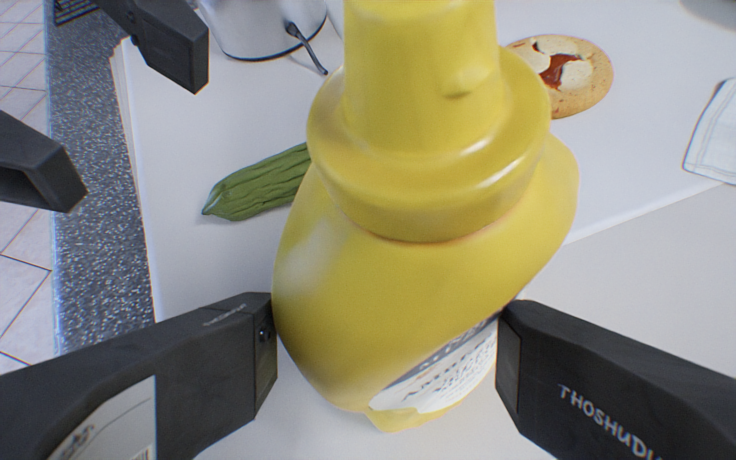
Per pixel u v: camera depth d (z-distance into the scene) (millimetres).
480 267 65
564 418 76
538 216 68
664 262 210
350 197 58
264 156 307
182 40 125
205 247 270
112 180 335
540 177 69
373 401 95
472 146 55
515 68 63
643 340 192
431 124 52
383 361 73
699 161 235
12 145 92
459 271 65
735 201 220
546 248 69
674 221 220
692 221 219
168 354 69
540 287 214
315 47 372
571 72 276
